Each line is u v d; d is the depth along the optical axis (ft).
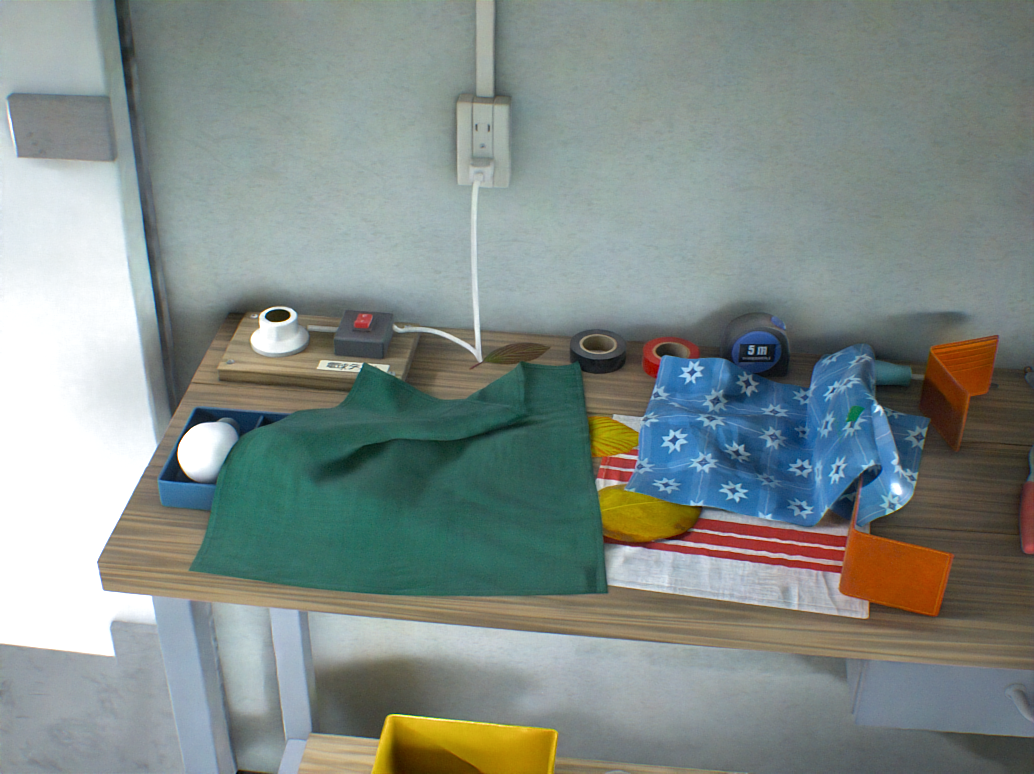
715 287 5.309
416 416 4.964
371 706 6.760
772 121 4.921
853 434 4.512
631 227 5.209
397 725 6.150
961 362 5.074
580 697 6.574
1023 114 4.800
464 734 6.134
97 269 5.250
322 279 5.473
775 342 5.160
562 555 4.427
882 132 4.897
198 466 4.533
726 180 5.064
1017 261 5.110
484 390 5.114
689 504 4.596
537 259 5.325
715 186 5.082
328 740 6.506
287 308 5.276
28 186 5.083
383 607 4.343
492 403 5.010
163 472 4.578
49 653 6.433
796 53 4.775
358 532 4.457
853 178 5.005
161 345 5.665
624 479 4.750
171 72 5.056
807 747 6.605
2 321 5.429
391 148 5.135
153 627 6.234
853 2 4.654
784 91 4.855
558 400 5.114
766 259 5.221
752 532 4.537
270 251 5.428
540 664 6.483
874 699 4.538
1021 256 5.098
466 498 4.574
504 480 4.669
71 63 4.795
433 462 4.756
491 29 4.808
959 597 4.300
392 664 6.586
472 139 4.989
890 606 4.260
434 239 5.324
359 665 6.614
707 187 5.087
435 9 4.827
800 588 4.324
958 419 4.845
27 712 6.686
